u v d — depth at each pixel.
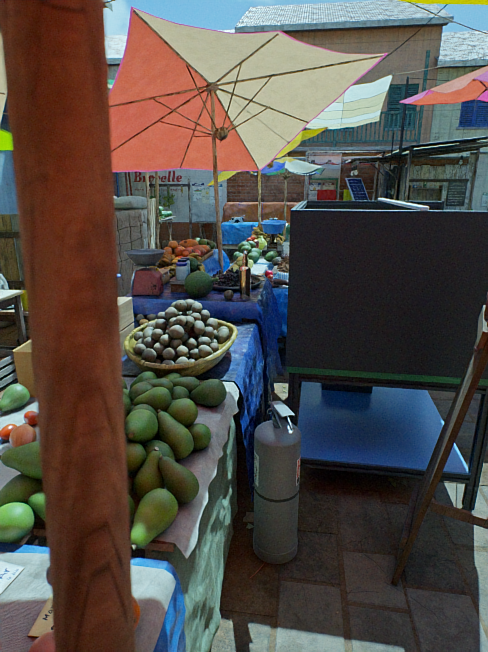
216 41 2.899
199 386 1.719
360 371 2.103
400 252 1.905
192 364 1.861
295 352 2.122
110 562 0.259
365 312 2.008
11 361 3.806
